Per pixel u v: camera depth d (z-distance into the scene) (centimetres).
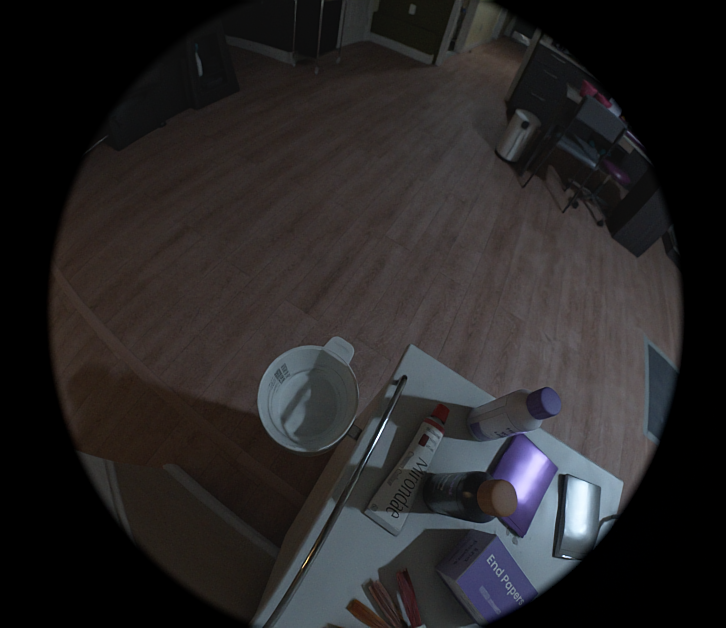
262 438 105.6
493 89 352.6
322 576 25.2
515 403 27.5
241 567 58.7
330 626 22.9
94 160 159.1
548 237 204.0
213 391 110.0
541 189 238.1
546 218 216.3
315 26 231.5
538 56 253.8
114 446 91.9
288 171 182.4
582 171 283.5
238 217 155.6
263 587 55.8
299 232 158.5
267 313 131.0
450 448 33.8
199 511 73.9
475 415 33.9
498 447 34.9
